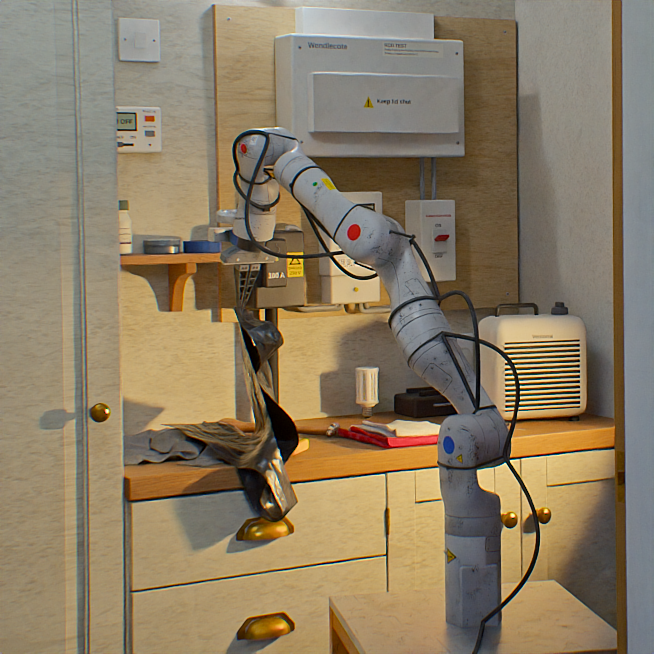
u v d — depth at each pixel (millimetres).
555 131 3818
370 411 3688
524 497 3420
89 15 2929
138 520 3004
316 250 3685
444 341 2785
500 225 3925
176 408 3551
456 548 2712
